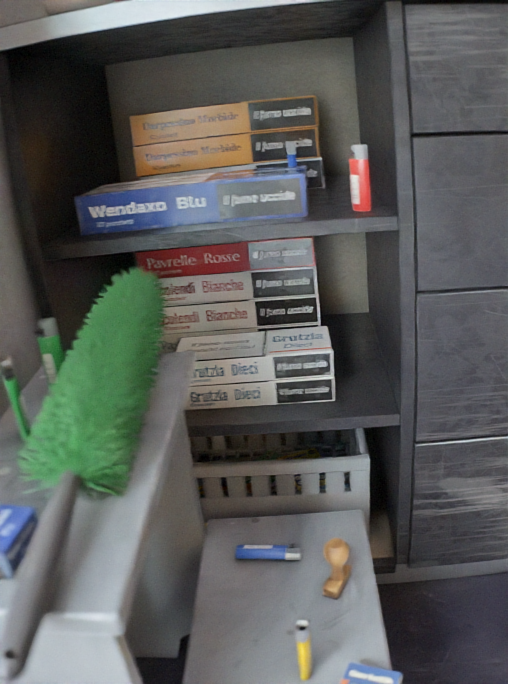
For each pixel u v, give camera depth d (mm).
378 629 583
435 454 780
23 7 717
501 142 621
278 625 606
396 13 578
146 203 722
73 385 457
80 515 424
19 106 659
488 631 823
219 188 705
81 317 839
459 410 752
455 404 749
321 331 856
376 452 1120
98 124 944
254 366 803
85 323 853
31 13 743
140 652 850
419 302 701
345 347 979
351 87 969
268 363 801
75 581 359
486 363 724
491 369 727
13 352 685
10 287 687
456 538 834
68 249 711
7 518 390
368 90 810
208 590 666
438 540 837
